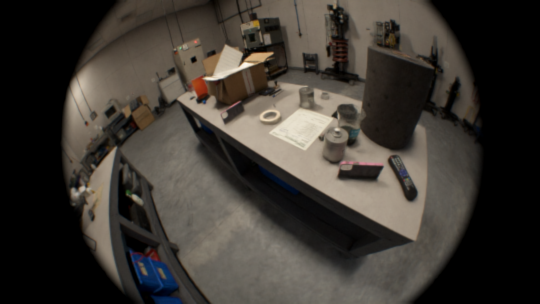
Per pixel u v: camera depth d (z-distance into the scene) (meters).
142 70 3.390
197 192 1.569
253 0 3.190
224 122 0.860
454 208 0.608
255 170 1.331
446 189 0.827
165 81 3.696
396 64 0.319
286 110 0.872
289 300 0.657
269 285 0.781
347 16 2.013
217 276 0.849
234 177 1.668
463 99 1.076
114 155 0.975
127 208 0.962
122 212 0.903
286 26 3.386
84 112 1.831
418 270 0.445
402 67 0.307
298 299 0.654
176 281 0.587
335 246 0.780
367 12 1.815
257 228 1.193
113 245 0.307
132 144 2.952
